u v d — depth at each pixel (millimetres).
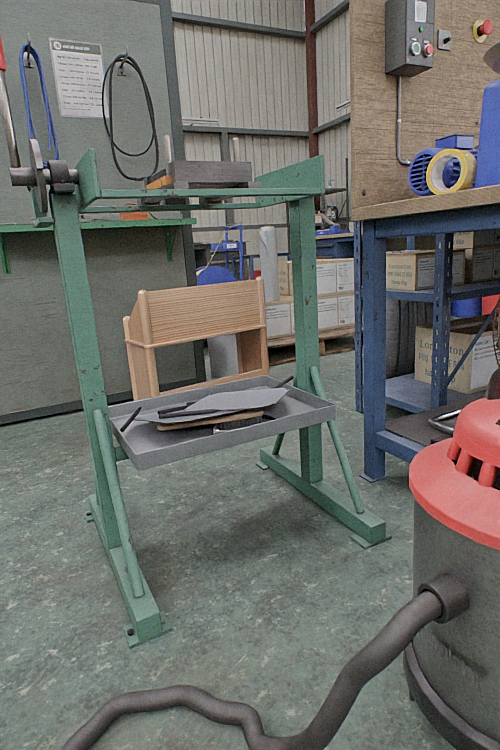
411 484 695
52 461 1879
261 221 6924
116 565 1124
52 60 2103
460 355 1953
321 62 6463
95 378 1088
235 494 1529
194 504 1485
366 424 1532
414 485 680
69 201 992
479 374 1960
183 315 2120
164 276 2522
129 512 1465
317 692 835
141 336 2087
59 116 2159
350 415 2152
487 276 1992
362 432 1952
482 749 630
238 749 749
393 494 1463
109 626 1017
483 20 1424
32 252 2218
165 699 813
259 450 1848
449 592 604
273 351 3578
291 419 1159
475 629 612
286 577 1130
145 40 2257
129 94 2272
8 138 936
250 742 729
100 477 1140
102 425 1088
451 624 644
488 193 983
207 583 1128
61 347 2358
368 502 1428
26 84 2000
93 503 1417
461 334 1932
